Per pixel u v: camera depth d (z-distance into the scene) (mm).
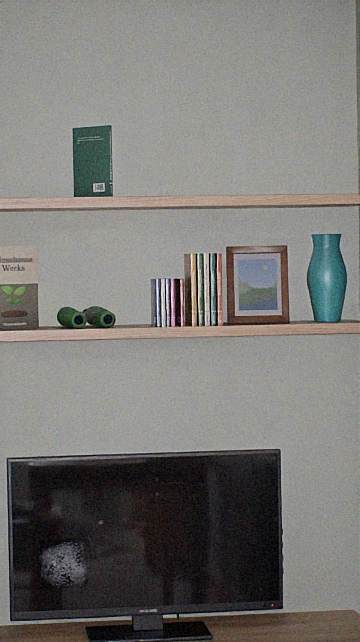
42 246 4469
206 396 4539
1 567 4483
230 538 4327
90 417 4501
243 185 4534
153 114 4496
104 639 4229
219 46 4513
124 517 4290
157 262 4510
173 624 4389
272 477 4336
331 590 4602
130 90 4486
